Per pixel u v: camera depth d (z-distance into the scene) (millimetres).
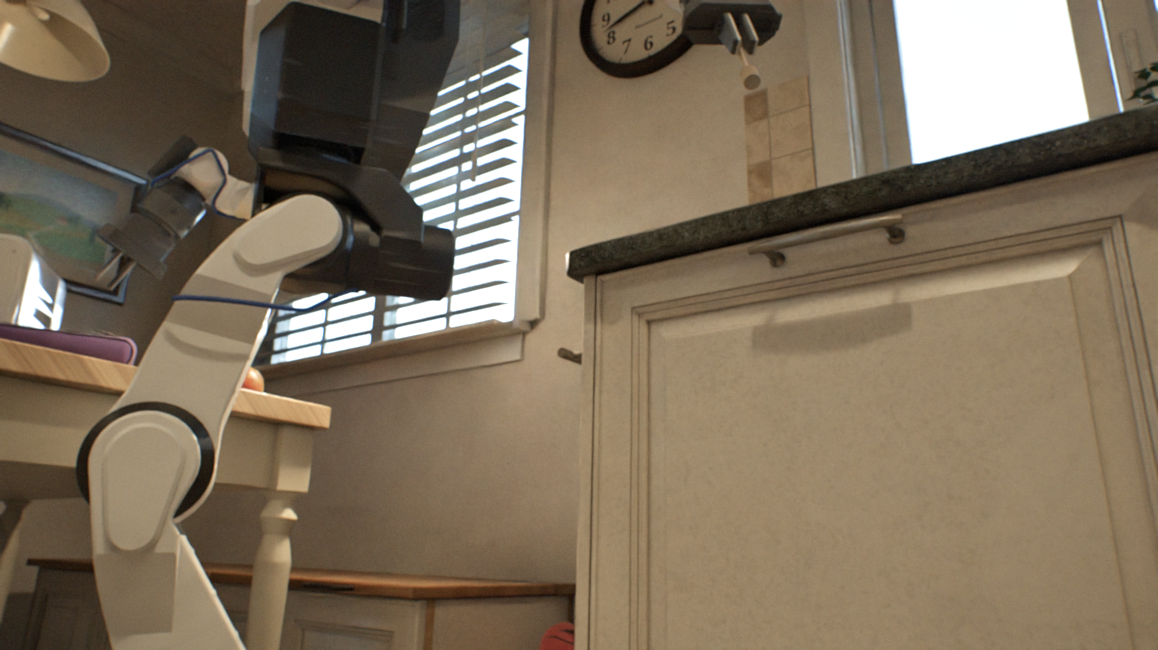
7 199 2486
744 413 835
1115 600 606
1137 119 654
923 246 765
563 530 1691
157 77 2974
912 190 757
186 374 928
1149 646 593
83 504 2545
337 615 1405
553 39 2102
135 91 2894
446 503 1919
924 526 701
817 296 830
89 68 1786
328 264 1021
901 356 752
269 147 1073
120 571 823
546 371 1834
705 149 1722
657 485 885
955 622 667
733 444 834
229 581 1575
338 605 1413
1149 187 665
